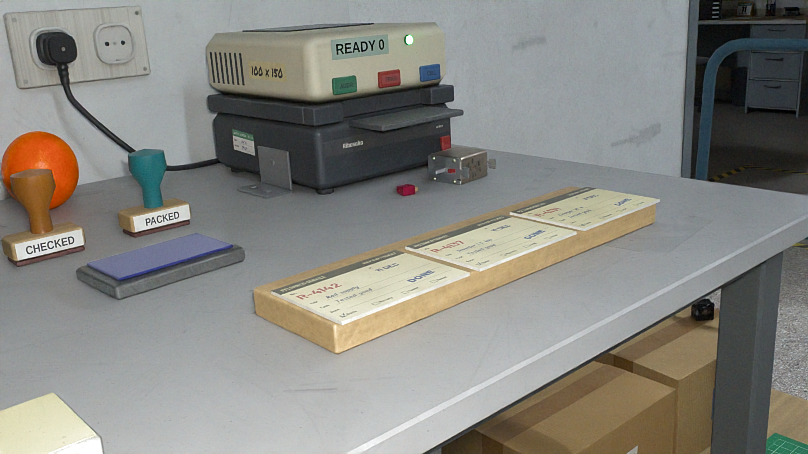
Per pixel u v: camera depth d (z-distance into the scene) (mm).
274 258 631
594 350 479
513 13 1508
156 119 988
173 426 388
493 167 859
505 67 1520
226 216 762
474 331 476
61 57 851
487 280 531
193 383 431
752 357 727
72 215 798
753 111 6492
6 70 863
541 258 567
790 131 5602
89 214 798
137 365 456
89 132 935
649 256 588
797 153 4918
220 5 1018
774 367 2276
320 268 541
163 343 484
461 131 1470
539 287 540
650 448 1434
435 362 439
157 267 581
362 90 823
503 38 1501
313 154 800
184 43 994
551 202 665
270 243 670
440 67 885
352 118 827
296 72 786
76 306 552
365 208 763
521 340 461
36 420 364
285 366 444
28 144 789
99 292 577
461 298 517
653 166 1948
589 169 871
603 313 492
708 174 4522
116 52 923
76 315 536
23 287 596
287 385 423
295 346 469
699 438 1577
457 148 875
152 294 567
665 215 687
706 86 1792
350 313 456
